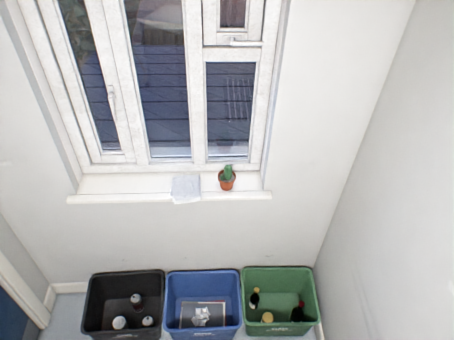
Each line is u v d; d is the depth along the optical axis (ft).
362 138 5.289
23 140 4.989
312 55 4.293
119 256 7.237
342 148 5.413
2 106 4.578
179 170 6.193
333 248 6.618
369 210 5.102
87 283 7.906
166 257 7.356
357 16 3.983
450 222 3.391
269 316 7.518
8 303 6.399
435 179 3.604
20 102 4.550
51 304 7.831
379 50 4.291
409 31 4.019
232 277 7.690
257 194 5.947
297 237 7.077
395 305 4.429
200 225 6.626
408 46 4.044
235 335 7.624
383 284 4.727
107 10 4.224
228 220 6.560
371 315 5.097
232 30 4.564
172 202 6.113
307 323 6.920
